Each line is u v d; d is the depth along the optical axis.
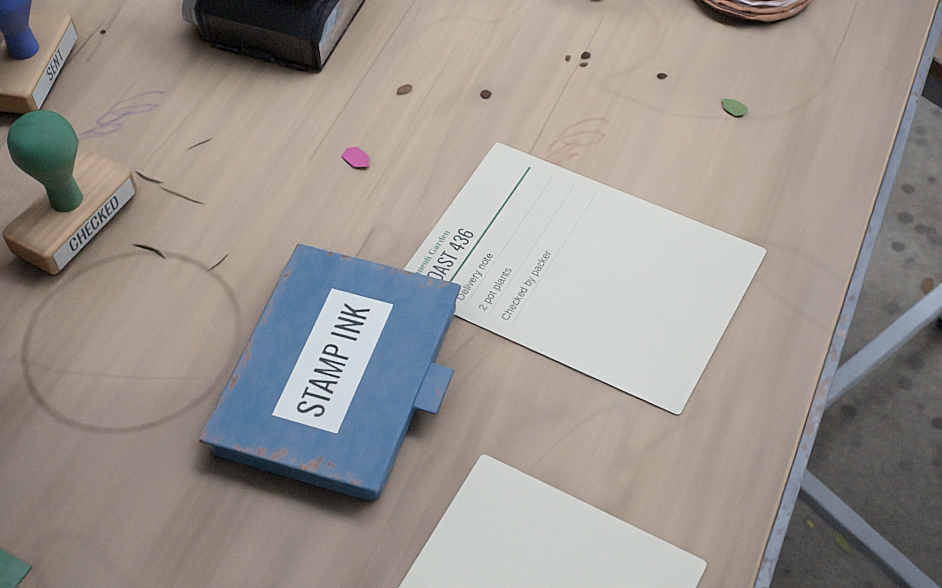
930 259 1.724
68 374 0.581
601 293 0.598
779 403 0.562
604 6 0.714
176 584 0.520
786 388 0.567
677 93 0.674
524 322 0.590
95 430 0.563
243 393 0.553
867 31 0.697
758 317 0.589
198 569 0.524
